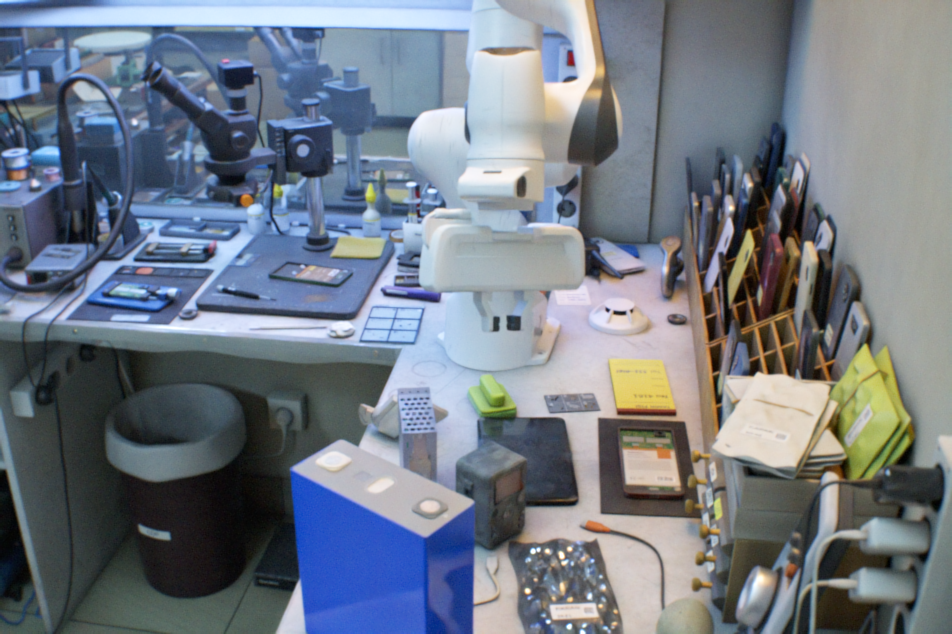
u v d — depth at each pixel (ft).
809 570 3.020
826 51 5.196
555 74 6.623
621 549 4.057
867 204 4.199
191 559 7.269
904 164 3.668
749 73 6.493
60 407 6.934
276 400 7.830
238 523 7.489
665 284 6.117
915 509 3.274
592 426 4.894
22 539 6.883
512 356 5.380
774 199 5.537
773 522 3.465
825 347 4.473
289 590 7.515
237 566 7.594
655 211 6.965
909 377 3.459
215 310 5.979
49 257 6.313
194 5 6.708
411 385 5.231
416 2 6.538
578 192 6.802
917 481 2.621
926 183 3.387
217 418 7.611
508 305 5.289
